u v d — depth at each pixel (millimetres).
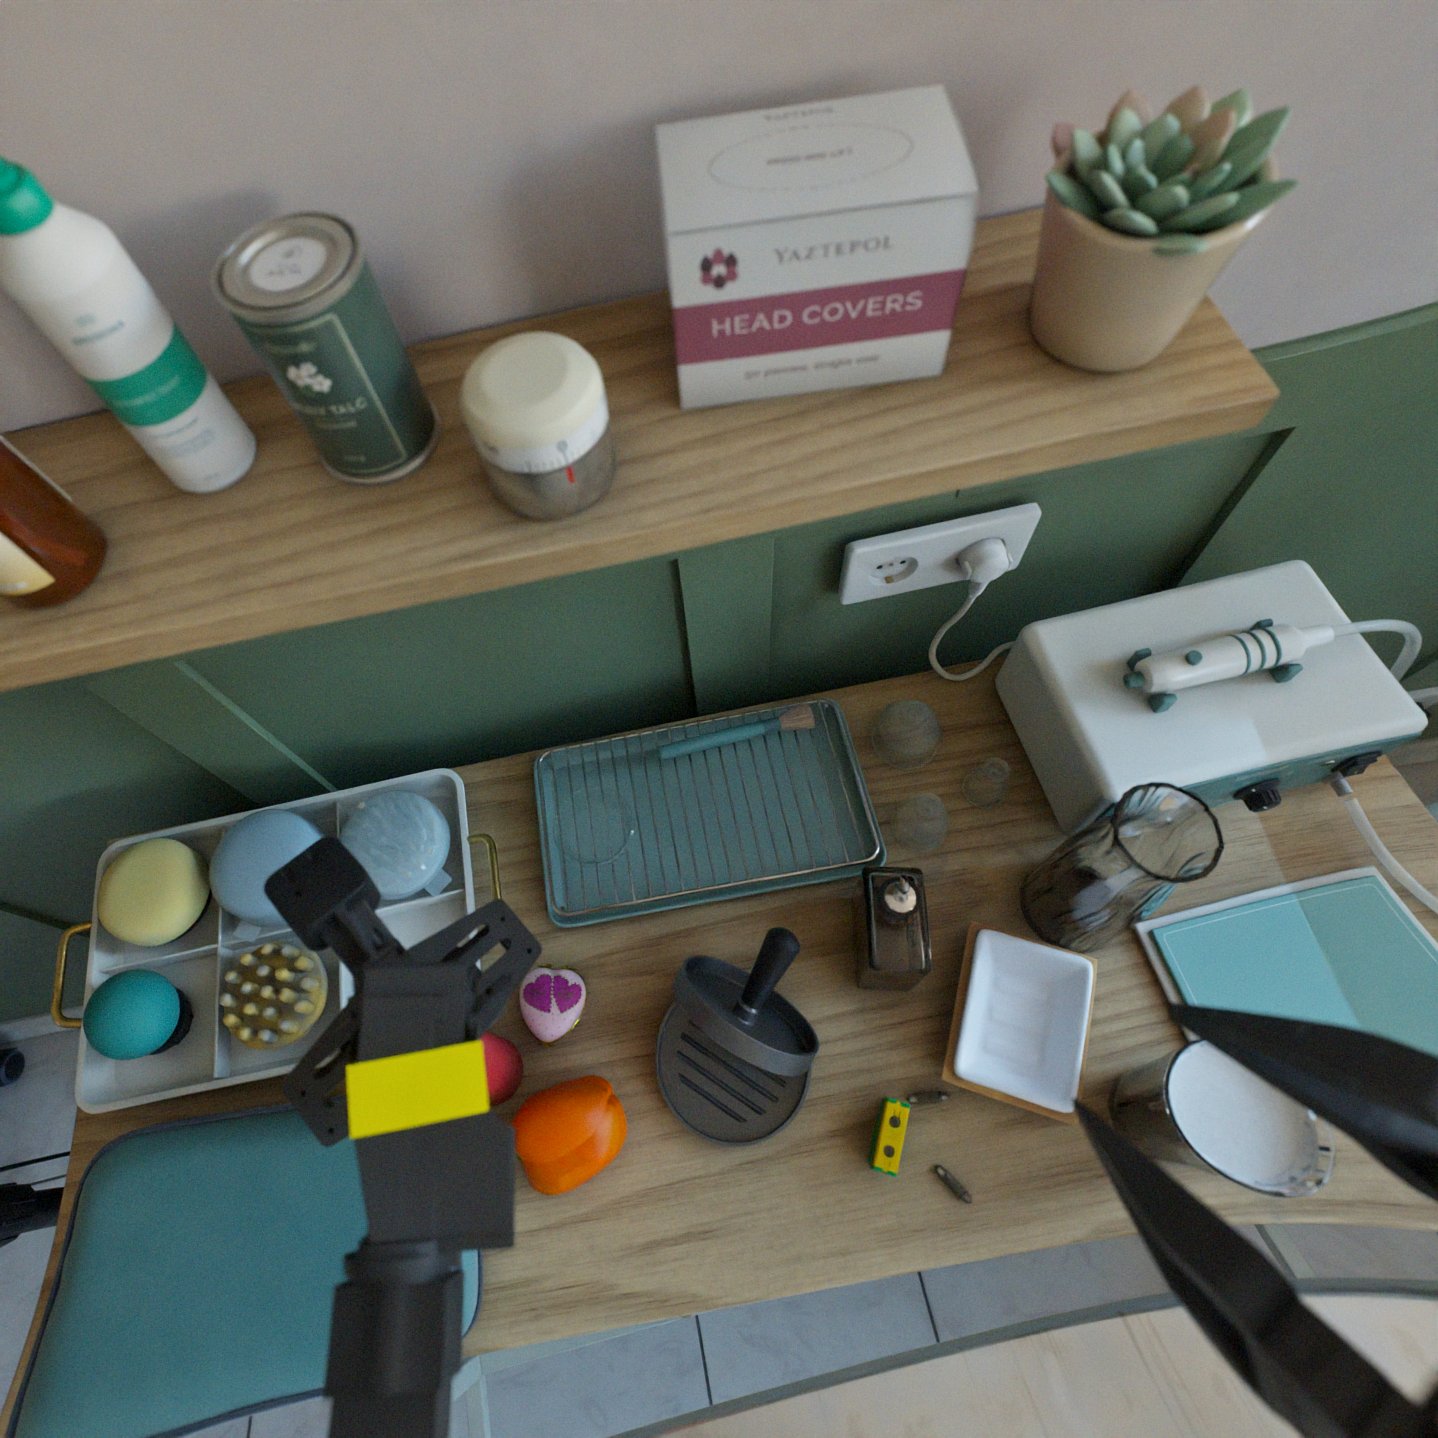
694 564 696
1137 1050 697
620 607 750
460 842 841
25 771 825
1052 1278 1277
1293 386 629
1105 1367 617
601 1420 1266
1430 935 706
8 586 407
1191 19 412
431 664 779
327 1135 468
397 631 726
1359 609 1009
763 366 417
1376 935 702
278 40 354
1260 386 402
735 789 833
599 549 414
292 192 406
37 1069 1591
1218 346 416
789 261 368
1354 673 695
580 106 395
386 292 459
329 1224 643
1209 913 728
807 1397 624
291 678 762
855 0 375
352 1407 339
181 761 858
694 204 362
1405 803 759
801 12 376
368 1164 362
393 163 403
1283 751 676
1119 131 366
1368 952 697
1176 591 748
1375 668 695
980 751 825
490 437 373
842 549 730
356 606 422
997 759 819
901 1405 617
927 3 381
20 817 904
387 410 407
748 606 765
